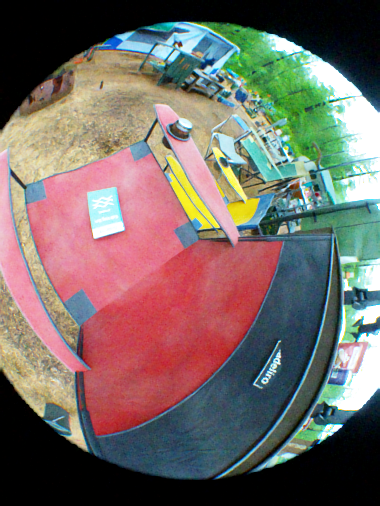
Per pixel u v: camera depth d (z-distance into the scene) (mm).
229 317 261
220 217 420
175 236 555
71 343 465
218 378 143
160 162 964
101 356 195
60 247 303
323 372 128
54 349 113
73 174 329
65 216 328
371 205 321
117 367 179
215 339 225
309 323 140
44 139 308
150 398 118
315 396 86
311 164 4097
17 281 93
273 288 250
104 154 681
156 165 510
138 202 514
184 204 759
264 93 5888
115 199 441
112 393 112
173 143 347
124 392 122
